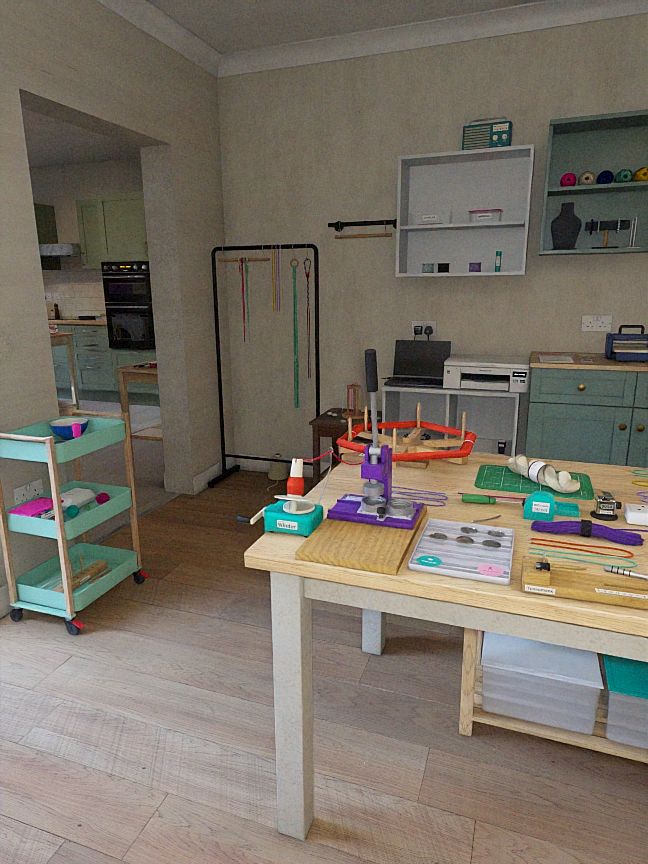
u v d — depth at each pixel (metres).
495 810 1.487
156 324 3.500
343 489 1.593
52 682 1.977
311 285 3.694
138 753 1.676
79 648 2.157
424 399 3.598
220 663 2.061
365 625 2.084
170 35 3.094
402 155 3.333
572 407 2.860
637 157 2.947
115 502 2.386
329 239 3.587
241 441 4.133
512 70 3.056
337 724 1.774
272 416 4.003
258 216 3.710
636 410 2.766
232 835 1.427
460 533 1.297
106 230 5.982
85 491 2.506
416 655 2.092
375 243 3.497
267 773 1.602
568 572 1.090
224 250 3.591
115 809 1.502
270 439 4.049
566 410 2.872
